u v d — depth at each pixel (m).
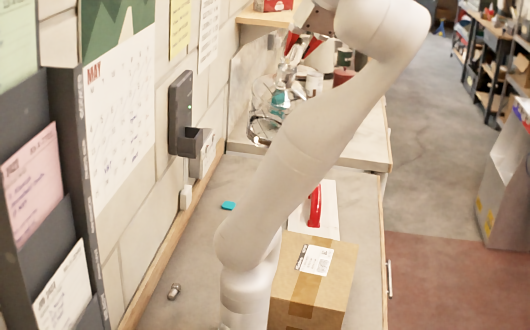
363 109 0.669
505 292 2.567
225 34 1.630
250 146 1.884
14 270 0.504
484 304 2.480
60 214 0.628
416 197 3.434
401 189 3.517
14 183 0.520
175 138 1.173
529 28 3.979
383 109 2.305
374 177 1.730
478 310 2.439
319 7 0.907
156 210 1.169
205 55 1.402
